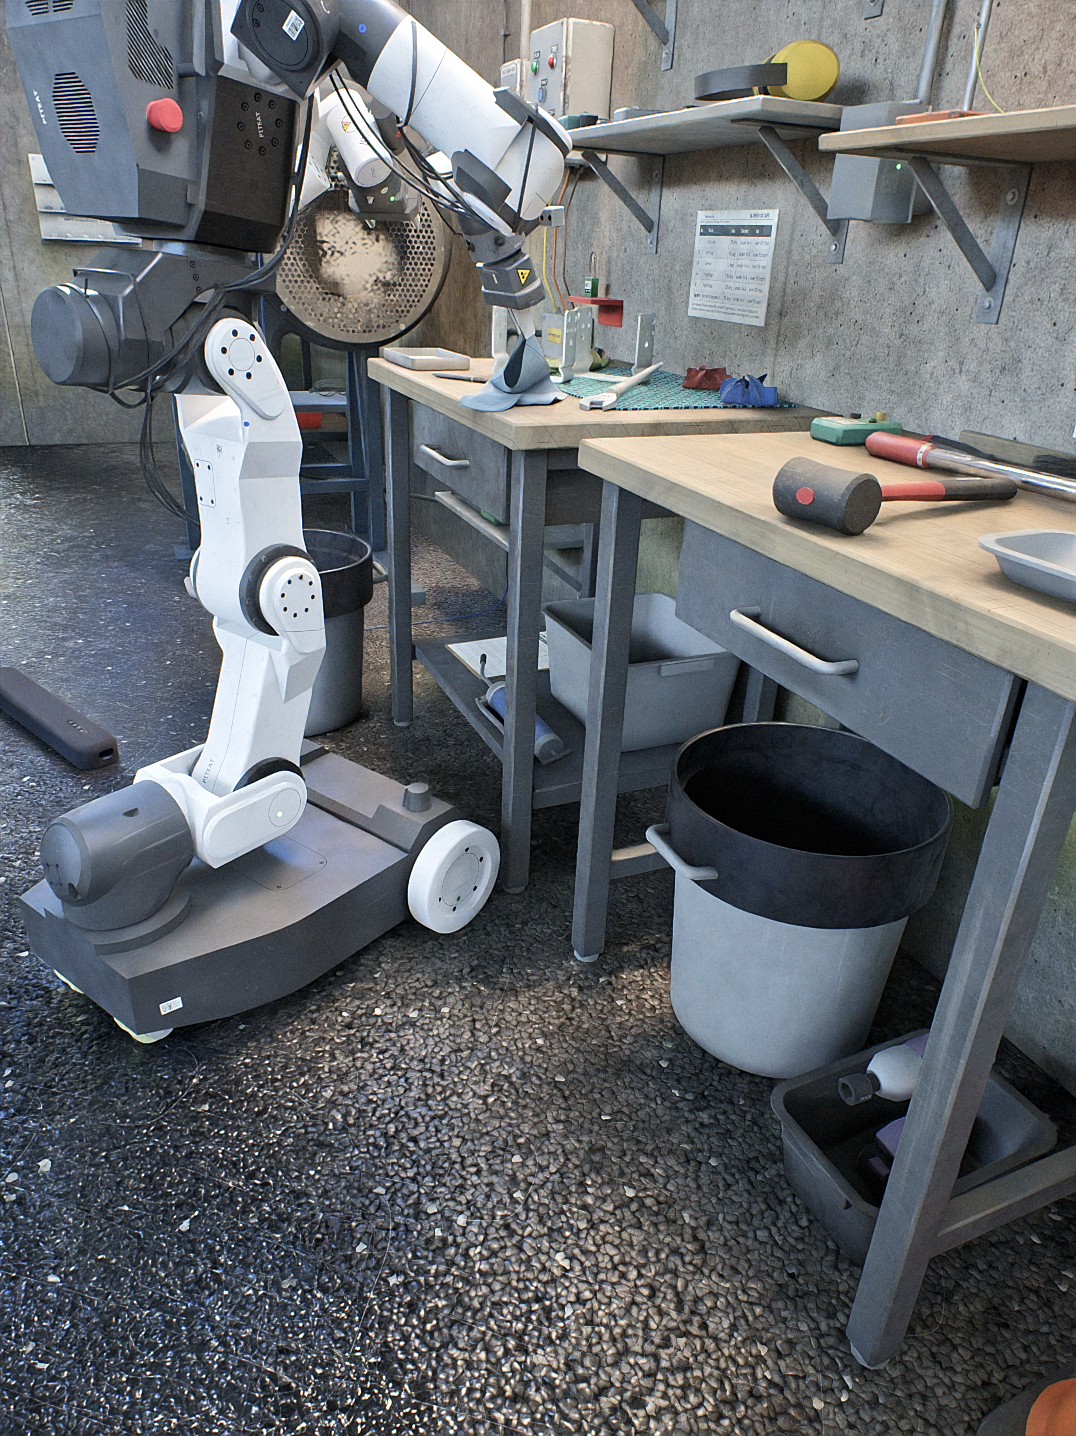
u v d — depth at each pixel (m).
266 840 1.585
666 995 1.635
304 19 1.022
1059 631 0.721
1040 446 1.314
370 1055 1.485
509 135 1.121
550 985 1.644
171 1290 1.142
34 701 2.391
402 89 1.095
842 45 1.599
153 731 2.407
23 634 2.933
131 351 1.200
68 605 3.173
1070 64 1.250
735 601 1.103
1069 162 1.269
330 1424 1.021
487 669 2.282
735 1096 1.445
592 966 1.692
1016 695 0.784
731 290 1.955
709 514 1.091
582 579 2.569
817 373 1.762
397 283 2.838
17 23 1.115
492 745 1.983
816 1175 1.197
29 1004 1.549
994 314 1.399
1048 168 1.297
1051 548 0.869
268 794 1.548
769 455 1.312
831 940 1.335
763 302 1.869
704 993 1.471
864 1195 1.297
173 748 2.333
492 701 2.058
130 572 3.504
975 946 0.854
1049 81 1.279
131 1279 1.152
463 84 1.097
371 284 2.961
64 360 1.175
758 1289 1.176
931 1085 0.929
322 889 1.575
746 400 1.702
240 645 1.556
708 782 1.584
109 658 2.800
